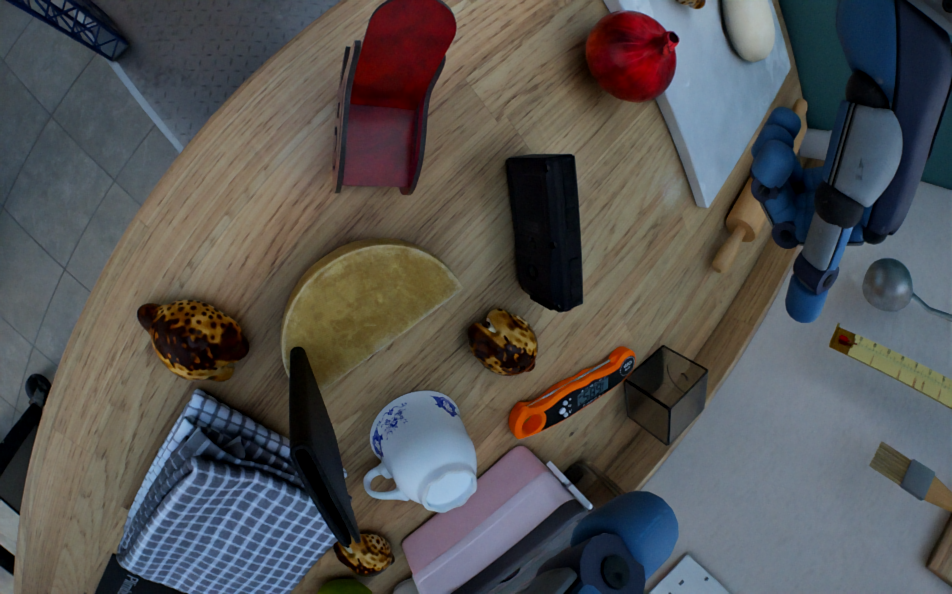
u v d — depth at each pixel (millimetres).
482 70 229
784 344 430
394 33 131
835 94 389
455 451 259
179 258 189
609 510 59
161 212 174
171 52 549
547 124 267
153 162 749
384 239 232
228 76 641
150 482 197
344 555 308
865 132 59
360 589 335
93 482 194
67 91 524
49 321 701
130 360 191
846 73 338
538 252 261
